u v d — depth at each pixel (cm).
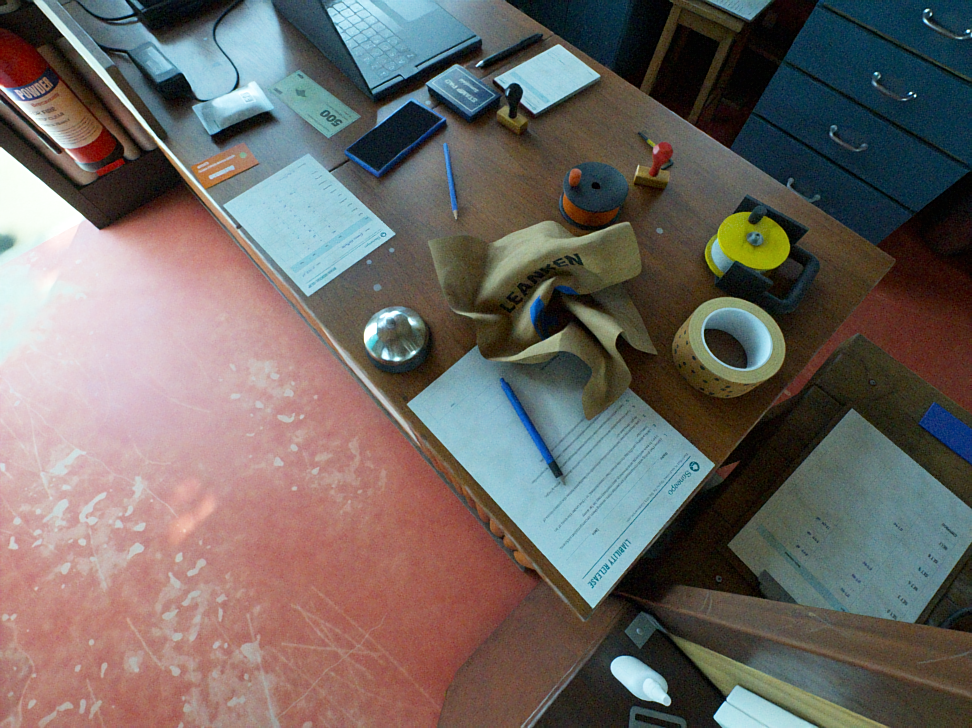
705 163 69.5
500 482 50.4
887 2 119.9
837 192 158.6
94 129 143.0
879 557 59.6
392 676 122.8
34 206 183.2
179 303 166.6
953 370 160.5
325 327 57.7
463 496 134.2
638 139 71.2
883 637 21.8
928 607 57.5
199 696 120.4
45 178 155.6
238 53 77.9
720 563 59.5
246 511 138.7
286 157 68.7
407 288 60.0
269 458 145.1
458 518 138.8
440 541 136.2
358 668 123.4
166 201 185.0
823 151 153.7
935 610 57.7
